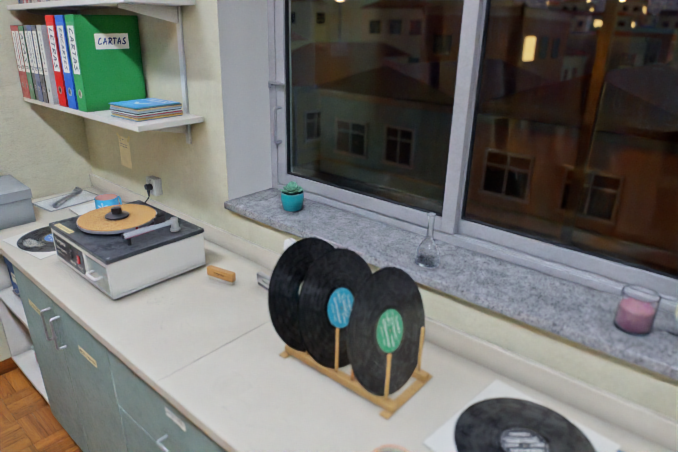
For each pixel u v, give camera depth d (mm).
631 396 1071
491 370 1266
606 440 1045
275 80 1838
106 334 1373
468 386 1208
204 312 1494
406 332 1201
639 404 1064
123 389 1407
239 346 1340
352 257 1280
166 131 1828
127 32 1883
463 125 1399
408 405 1143
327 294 1208
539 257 1399
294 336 1251
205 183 1936
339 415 1109
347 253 1266
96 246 1561
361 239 1546
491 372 1259
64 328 1634
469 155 1461
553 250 1364
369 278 1104
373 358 1105
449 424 1086
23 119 2300
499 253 1432
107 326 1410
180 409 1141
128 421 1462
